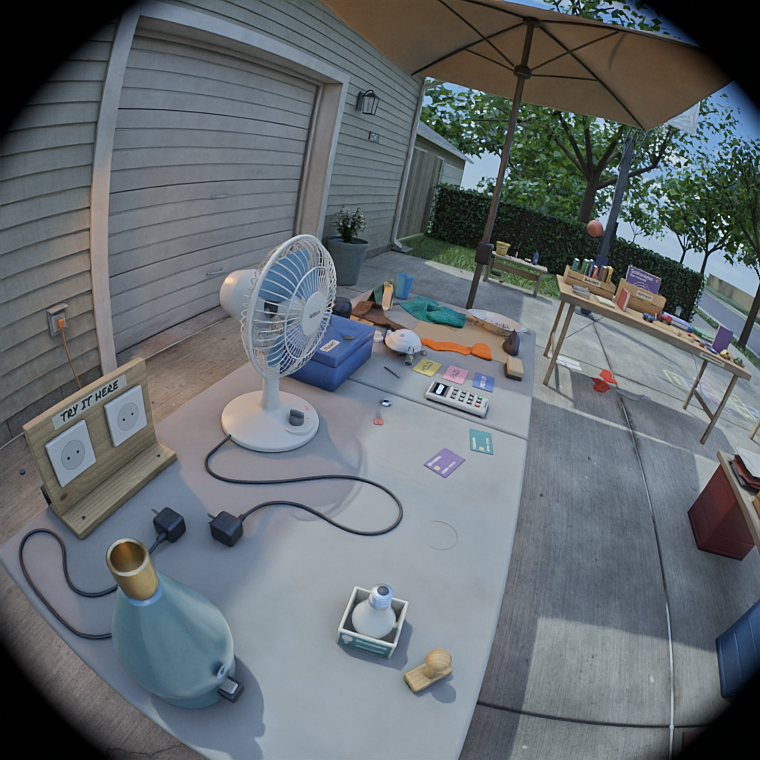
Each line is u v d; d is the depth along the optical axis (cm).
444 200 797.2
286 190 351.9
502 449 92.8
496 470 85.7
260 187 314.2
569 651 117.2
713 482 175.1
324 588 54.6
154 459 66.3
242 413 82.2
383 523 68.0
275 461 76.1
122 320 227.4
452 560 63.1
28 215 117.4
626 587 144.7
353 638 45.2
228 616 46.8
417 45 185.9
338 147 364.3
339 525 65.1
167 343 257.1
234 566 54.2
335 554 60.5
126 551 27.8
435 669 40.1
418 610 53.9
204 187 252.8
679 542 171.0
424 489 77.1
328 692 40.5
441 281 517.1
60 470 46.9
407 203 702.9
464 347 139.9
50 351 158.7
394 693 41.7
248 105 250.5
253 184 303.7
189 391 215.0
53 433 45.3
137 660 27.1
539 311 491.9
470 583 59.4
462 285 520.8
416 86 472.8
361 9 136.9
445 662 40.2
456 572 61.1
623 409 296.7
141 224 212.8
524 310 479.3
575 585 145.2
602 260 491.6
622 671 107.7
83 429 50.6
